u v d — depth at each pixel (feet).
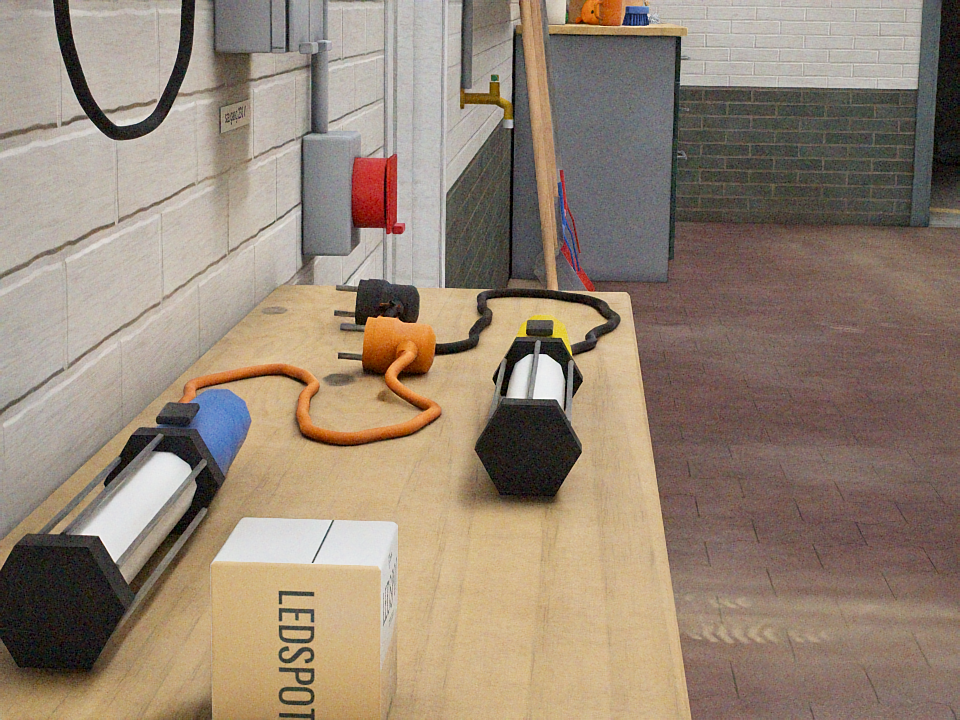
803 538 11.736
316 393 3.859
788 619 10.182
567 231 22.411
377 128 7.842
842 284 22.499
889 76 28.172
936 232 27.857
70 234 3.172
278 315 4.801
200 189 4.241
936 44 28.024
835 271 23.595
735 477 13.227
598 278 22.494
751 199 28.621
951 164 39.703
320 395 3.840
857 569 11.105
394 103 11.196
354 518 2.933
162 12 3.818
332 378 4.014
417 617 2.467
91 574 2.204
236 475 3.186
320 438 3.424
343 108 6.721
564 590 2.589
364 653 2.005
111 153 3.434
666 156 22.184
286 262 5.506
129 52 3.551
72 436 3.216
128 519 2.446
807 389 16.302
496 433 3.021
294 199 5.629
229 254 4.611
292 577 1.993
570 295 5.081
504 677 2.252
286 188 5.472
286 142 5.451
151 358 3.796
